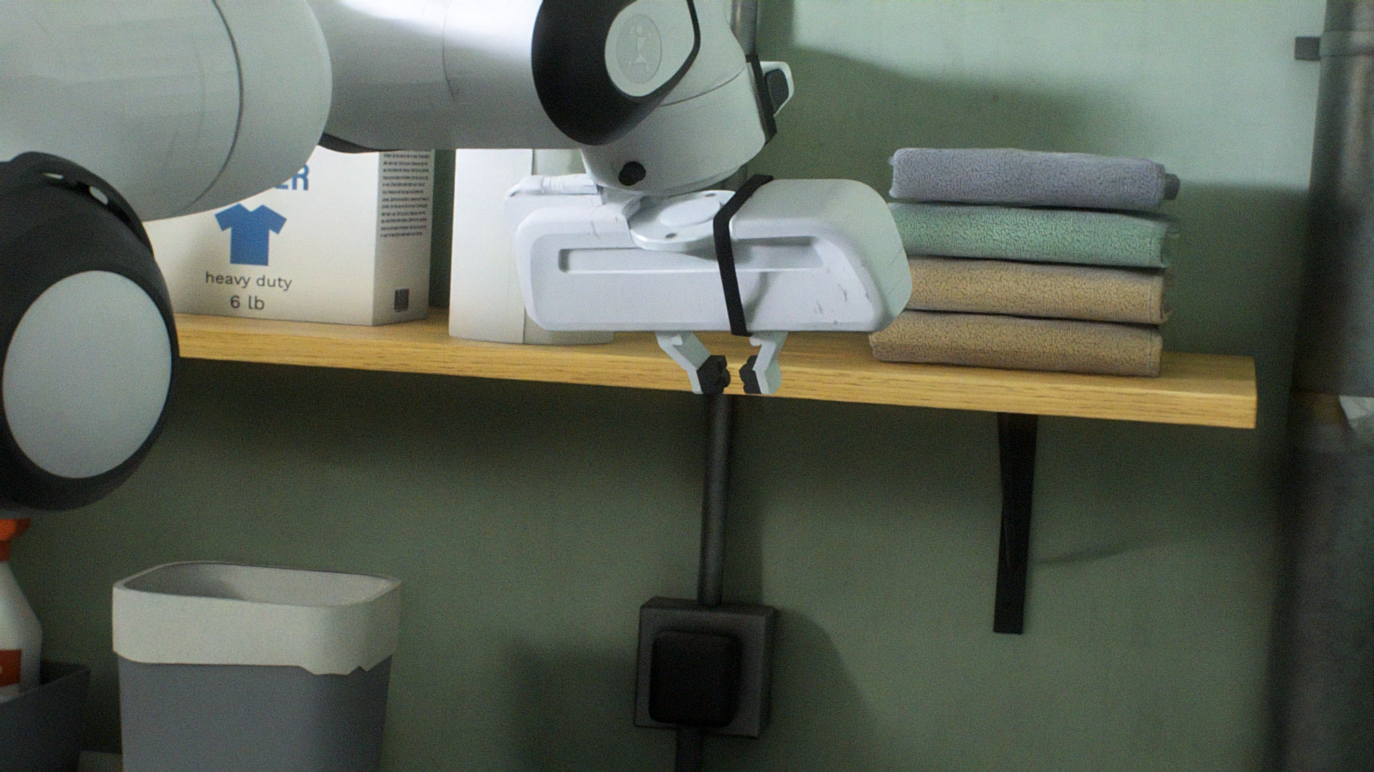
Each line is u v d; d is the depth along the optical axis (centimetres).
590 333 178.7
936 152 173.3
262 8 82.8
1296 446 188.6
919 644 205.8
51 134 74.9
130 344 70.1
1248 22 194.6
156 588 192.8
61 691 196.2
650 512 209.4
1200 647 200.9
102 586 220.9
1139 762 203.0
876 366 171.8
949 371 170.5
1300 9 193.6
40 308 67.9
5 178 70.6
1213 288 197.4
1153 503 200.4
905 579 205.4
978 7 198.8
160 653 182.5
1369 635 187.4
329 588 195.0
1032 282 172.3
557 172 175.3
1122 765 203.3
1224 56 195.2
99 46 76.2
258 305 188.5
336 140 108.8
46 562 221.7
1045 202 172.3
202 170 81.4
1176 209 197.3
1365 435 185.2
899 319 174.7
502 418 211.2
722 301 118.8
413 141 107.5
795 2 201.9
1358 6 182.8
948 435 203.3
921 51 200.2
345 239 185.9
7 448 67.7
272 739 182.3
